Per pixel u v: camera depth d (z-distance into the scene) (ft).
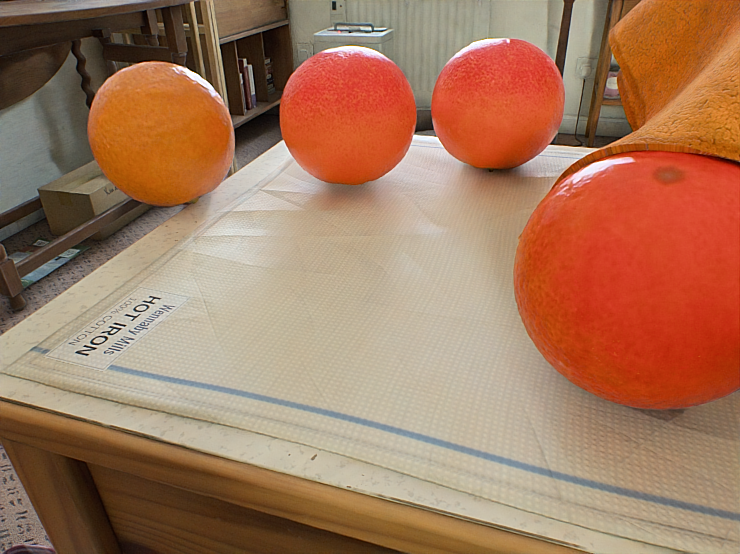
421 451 0.541
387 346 0.684
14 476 3.501
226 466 0.542
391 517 0.495
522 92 1.019
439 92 1.099
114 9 4.145
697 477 0.507
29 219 6.654
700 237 0.441
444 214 1.006
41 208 6.792
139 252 0.914
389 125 0.992
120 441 0.575
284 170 1.217
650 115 0.793
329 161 1.013
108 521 0.796
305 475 0.524
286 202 1.068
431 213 1.011
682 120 0.508
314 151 1.008
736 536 0.456
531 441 0.549
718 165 0.480
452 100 1.066
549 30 8.615
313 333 0.711
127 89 0.927
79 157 7.299
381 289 0.796
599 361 0.492
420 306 0.757
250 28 8.524
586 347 0.492
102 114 0.933
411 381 0.629
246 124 10.168
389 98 0.983
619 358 0.478
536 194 1.073
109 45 5.493
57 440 0.608
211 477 0.550
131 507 0.753
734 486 0.498
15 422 0.617
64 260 5.861
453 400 0.601
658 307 0.448
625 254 0.458
